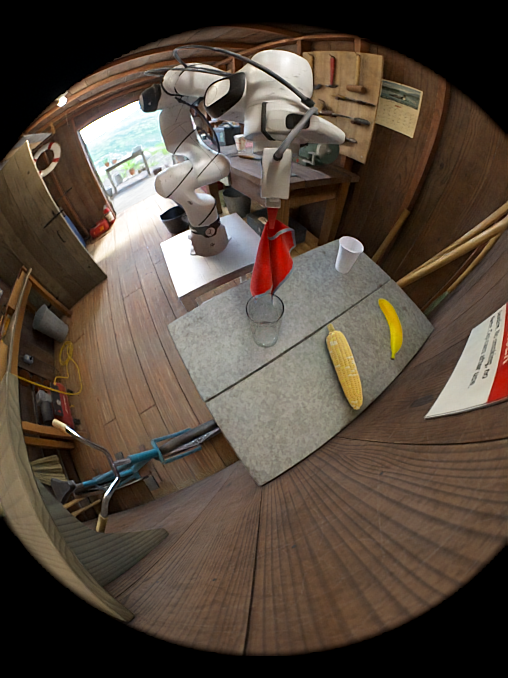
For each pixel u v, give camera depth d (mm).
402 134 453
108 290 1656
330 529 104
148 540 172
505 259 179
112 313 1533
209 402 406
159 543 186
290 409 399
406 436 164
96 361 1339
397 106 302
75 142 727
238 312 493
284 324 478
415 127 349
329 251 584
